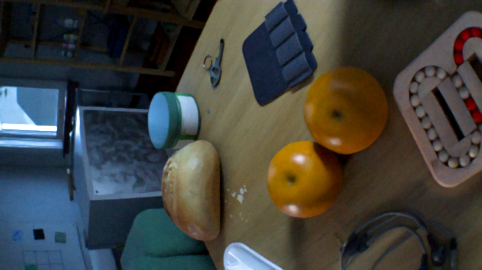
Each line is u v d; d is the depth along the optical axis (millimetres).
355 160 238
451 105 152
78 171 1078
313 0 282
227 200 391
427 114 175
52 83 2104
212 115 432
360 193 229
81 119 1049
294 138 300
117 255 2400
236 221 372
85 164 895
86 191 858
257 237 336
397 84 191
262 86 341
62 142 2696
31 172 2547
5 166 2376
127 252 774
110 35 1920
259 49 348
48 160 2681
